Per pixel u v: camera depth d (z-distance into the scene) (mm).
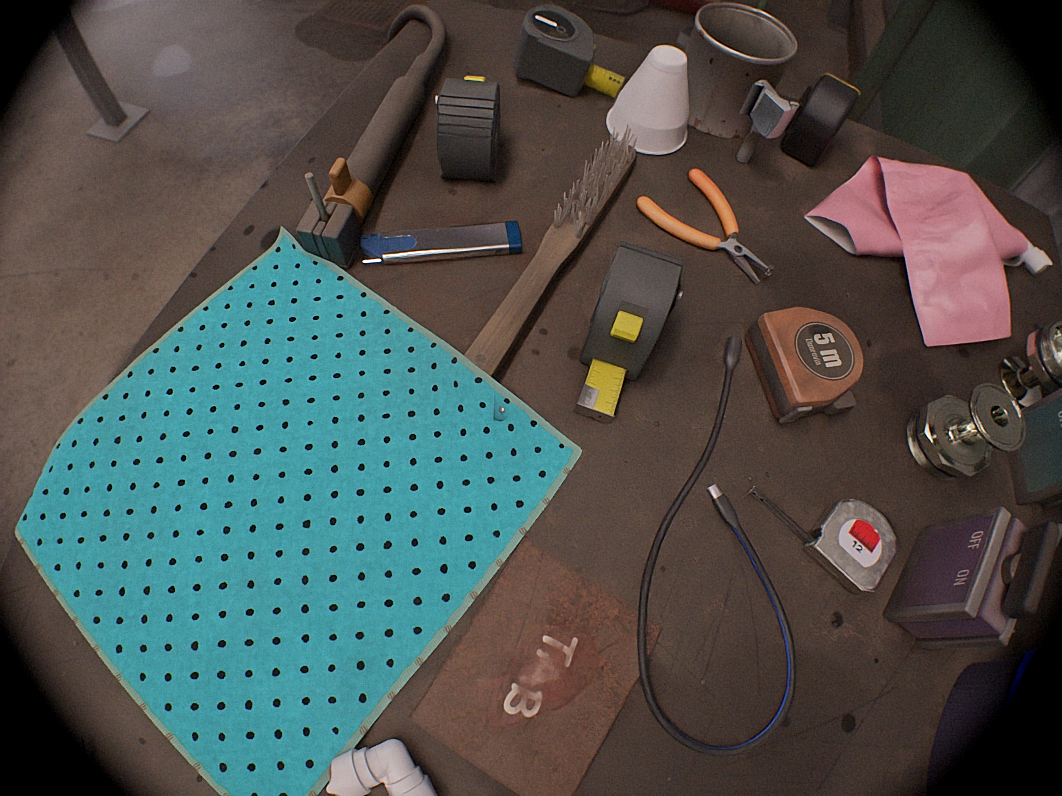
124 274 1368
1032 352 361
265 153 1599
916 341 409
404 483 328
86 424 328
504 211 435
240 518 311
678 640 300
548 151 471
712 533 330
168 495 313
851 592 313
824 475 352
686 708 284
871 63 1553
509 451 341
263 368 356
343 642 283
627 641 291
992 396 318
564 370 374
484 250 405
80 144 1589
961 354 408
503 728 267
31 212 1450
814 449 360
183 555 298
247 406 343
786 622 303
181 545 300
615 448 350
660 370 379
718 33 488
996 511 273
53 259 1376
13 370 1215
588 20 2054
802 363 348
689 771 268
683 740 271
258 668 275
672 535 328
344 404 349
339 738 261
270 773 251
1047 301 447
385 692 276
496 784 261
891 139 528
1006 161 821
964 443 336
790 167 489
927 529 329
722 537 329
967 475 332
